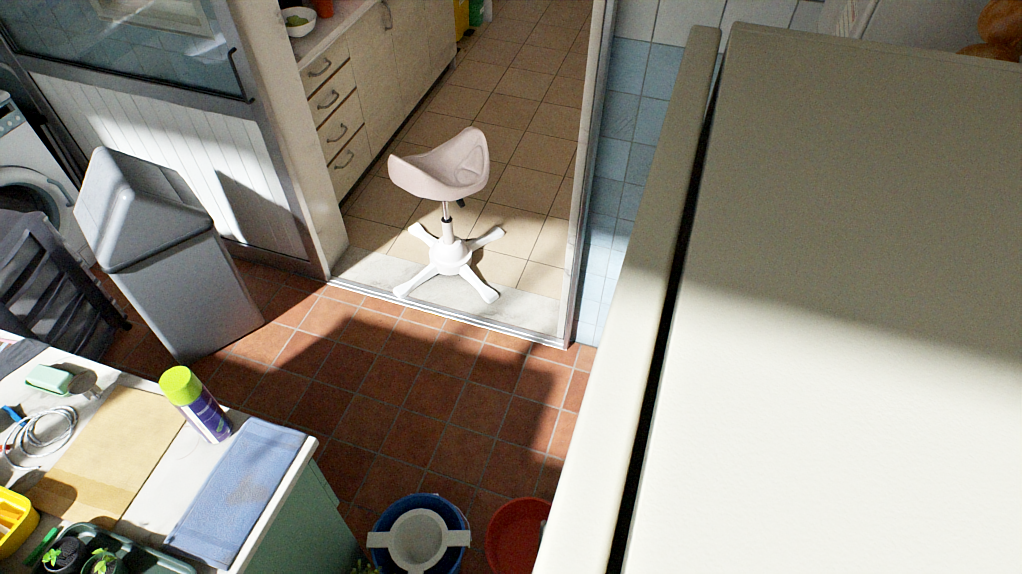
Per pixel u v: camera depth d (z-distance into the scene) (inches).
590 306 90.78
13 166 92.06
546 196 122.89
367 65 111.71
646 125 64.64
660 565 5.74
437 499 71.81
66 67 86.92
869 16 30.59
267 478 48.61
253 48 75.99
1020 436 6.62
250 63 74.78
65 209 99.62
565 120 140.67
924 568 5.72
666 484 6.26
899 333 7.54
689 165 10.04
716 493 6.20
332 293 105.81
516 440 87.41
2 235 78.96
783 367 7.21
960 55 12.10
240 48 73.08
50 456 50.25
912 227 8.81
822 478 6.30
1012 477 6.31
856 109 10.83
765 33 12.73
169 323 87.90
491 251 112.58
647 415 17.20
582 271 85.58
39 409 53.15
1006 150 10.03
